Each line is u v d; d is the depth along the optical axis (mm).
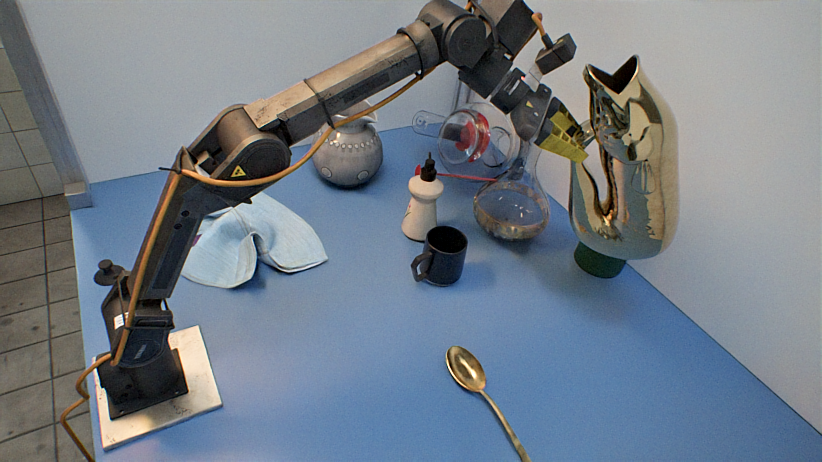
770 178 747
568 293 942
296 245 951
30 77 831
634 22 877
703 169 835
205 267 866
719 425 766
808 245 724
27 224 1914
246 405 706
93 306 801
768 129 733
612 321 902
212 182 504
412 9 1129
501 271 967
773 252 770
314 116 547
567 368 814
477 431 715
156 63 941
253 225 915
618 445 723
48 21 820
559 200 1153
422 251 906
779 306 782
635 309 931
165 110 1005
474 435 710
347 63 564
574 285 960
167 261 562
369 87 561
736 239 815
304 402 719
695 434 750
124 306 611
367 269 931
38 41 830
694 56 801
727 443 744
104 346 750
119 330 589
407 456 677
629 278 993
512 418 737
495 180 977
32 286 1700
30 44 795
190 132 1060
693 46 798
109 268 835
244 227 914
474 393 761
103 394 683
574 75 1024
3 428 1340
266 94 1089
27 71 823
